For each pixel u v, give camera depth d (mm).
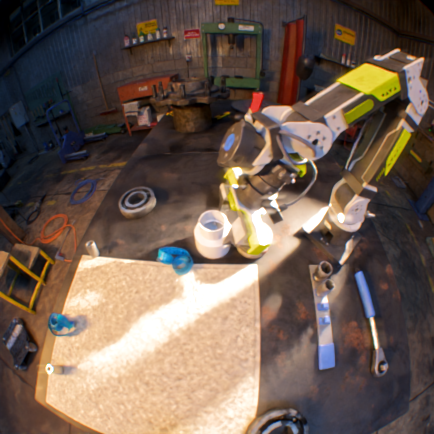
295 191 542
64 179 2295
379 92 124
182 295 364
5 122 2644
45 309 1124
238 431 196
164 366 279
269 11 1380
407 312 881
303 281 367
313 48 1731
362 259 381
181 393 247
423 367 517
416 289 971
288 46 1598
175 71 2429
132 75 2452
